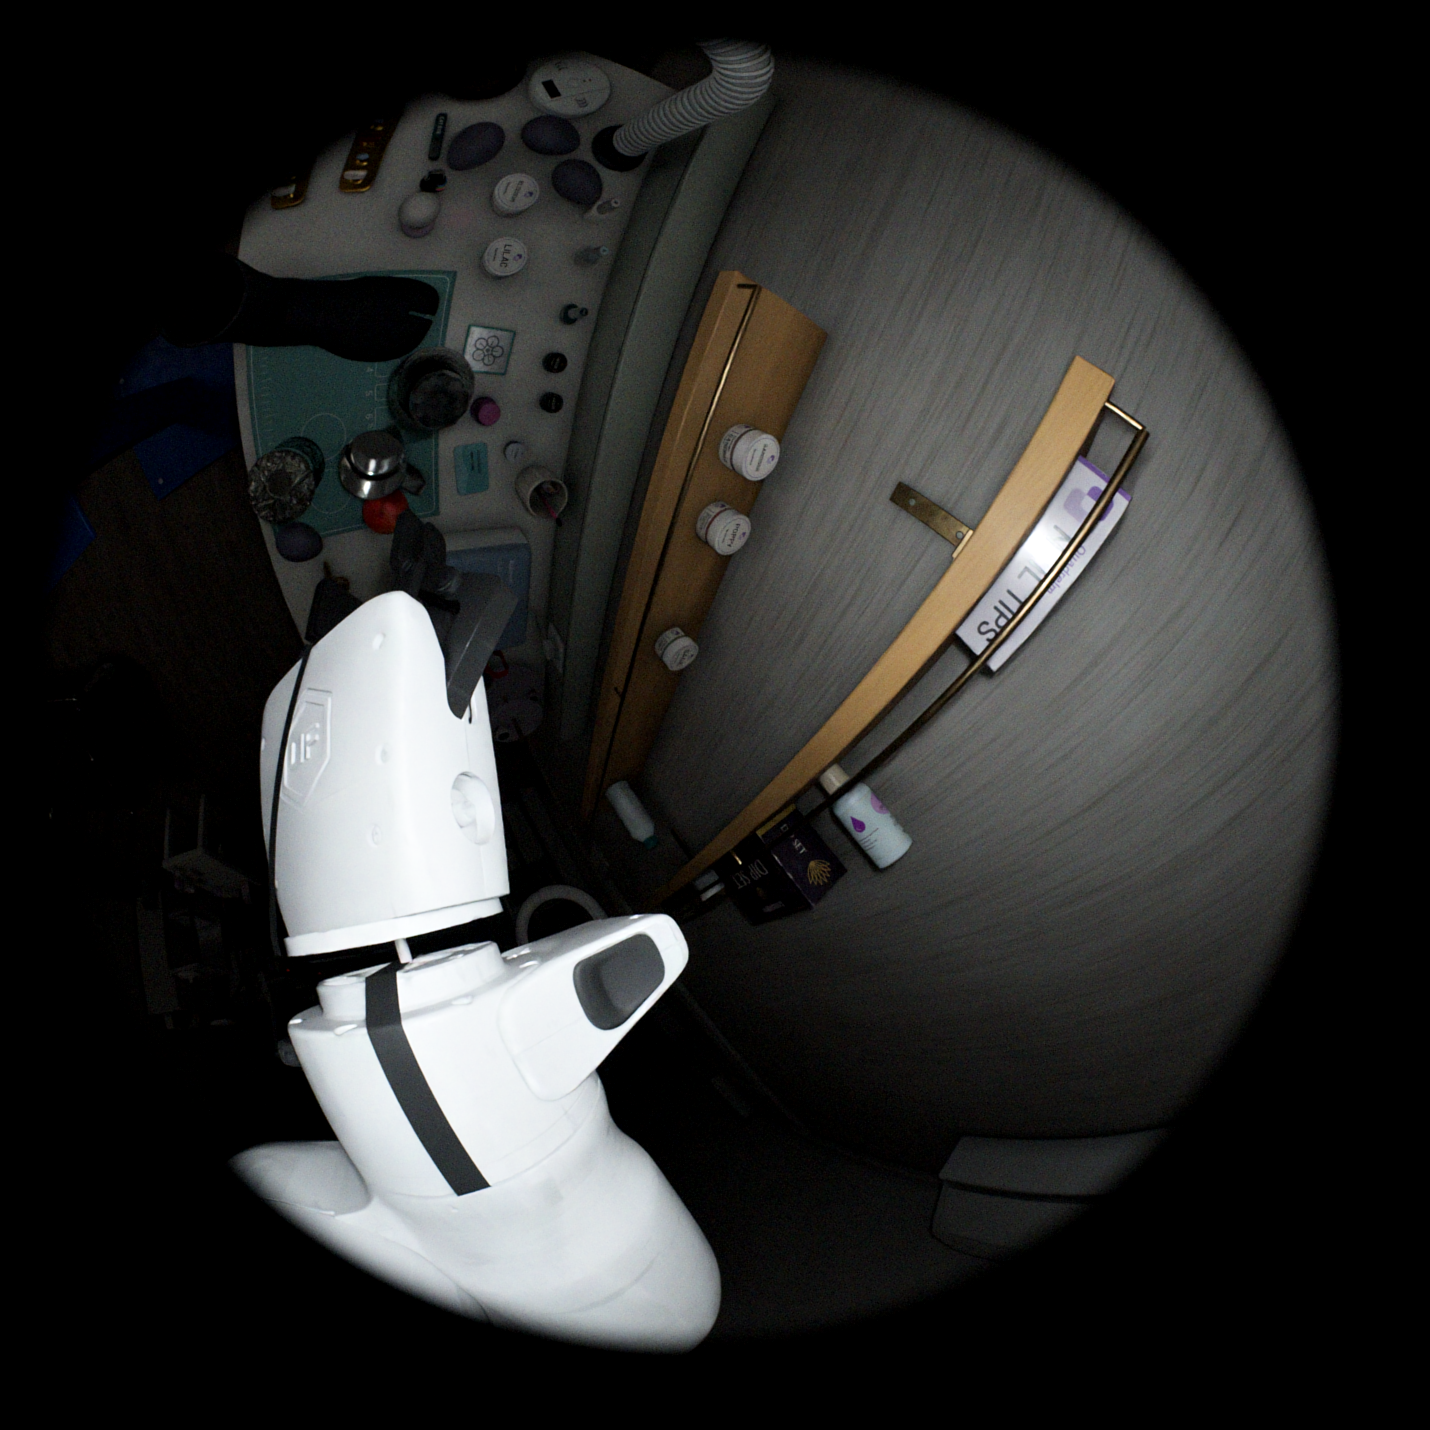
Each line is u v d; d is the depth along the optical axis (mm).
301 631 417
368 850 62
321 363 193
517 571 550
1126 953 135
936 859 315
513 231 198
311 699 79
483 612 105
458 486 460
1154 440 79
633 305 306
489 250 194
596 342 385
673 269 274
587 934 107
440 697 91
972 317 139
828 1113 613
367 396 270
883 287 175
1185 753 110
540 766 1678
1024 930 234
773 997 650
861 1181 435
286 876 61
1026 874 234
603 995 80
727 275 165
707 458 299
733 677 495
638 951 93
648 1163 57
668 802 745
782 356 241
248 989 766
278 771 66
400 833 65
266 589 716
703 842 681
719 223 229
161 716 505
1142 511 108
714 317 191
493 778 107
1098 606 158
